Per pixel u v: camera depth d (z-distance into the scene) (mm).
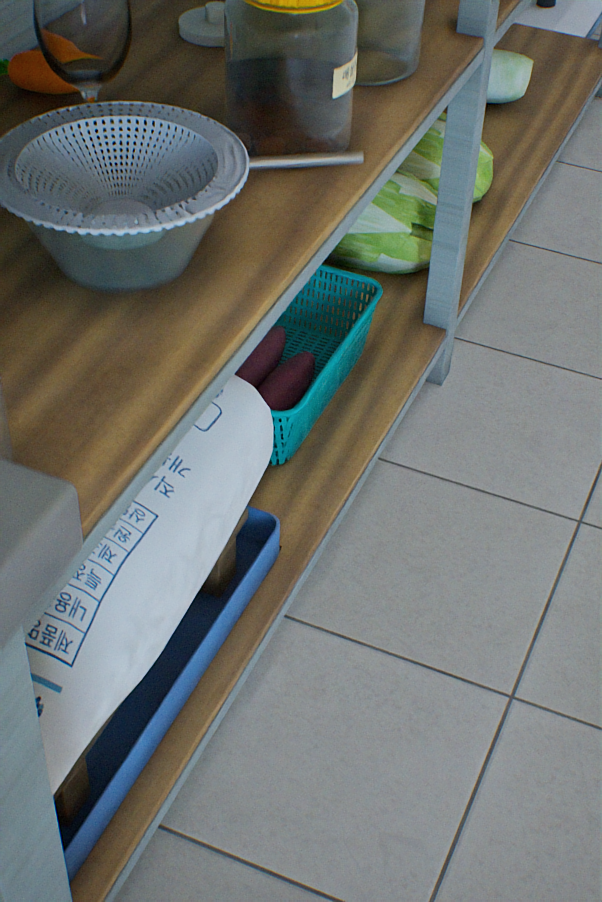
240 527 1318
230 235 1098
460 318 1771
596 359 1839
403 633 1433
